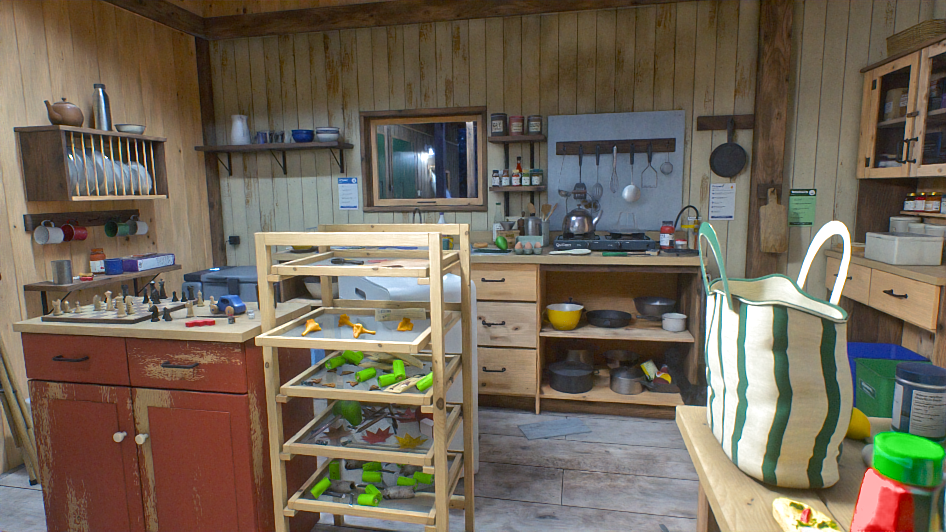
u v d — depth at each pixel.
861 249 2.794
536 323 2.895
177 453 1.655
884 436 0.489
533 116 3.179
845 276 0.833
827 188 3.049
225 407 1.600
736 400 0.873
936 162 2.515
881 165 2.876
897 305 2.384
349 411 1.720
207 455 1.634
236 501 1.639
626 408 2.935
